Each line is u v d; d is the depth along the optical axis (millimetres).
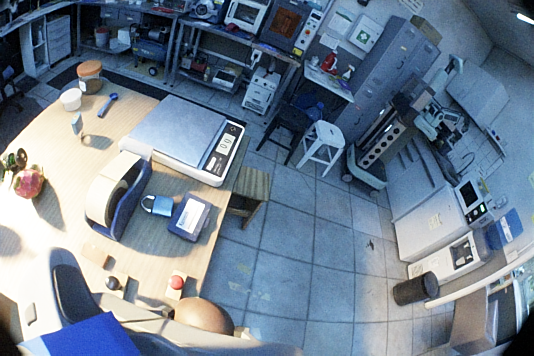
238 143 646
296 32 1656
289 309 1198
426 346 1151
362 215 2037
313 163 2259
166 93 2098
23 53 1133
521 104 945
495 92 1190
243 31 1895
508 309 939
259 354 112
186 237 431
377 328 1240
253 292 1206
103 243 352
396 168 2401
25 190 256
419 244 1618
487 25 1089
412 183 2036
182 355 85
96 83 600
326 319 1213
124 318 114
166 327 126
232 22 1719
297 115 1878
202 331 136
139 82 2054
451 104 2147
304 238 1617
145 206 450
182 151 531
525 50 638
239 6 1812
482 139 1535
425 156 1954
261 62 2445
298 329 1114
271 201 1735
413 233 1757
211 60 2515
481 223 1191
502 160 1201
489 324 799
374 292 1476
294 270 1407
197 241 451
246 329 171
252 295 1190
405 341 1180
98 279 300
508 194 1043
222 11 1718
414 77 1582
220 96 2415
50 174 366
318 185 2069
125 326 106
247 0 1607
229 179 598
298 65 1798
